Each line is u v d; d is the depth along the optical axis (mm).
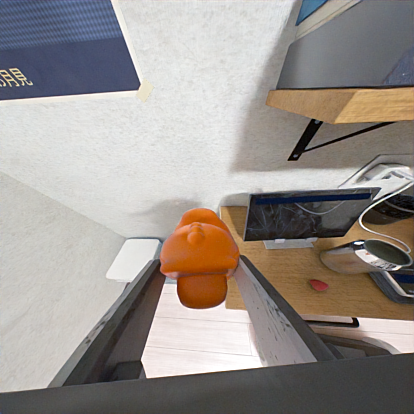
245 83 185
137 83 189
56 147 289
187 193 416
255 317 55
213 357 654
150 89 194
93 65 175
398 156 267
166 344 697
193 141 263
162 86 191
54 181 392
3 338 368
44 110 226
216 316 772
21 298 402
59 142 278
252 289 56
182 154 291
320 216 265
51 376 478
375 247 238
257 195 235
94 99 209
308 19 123
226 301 248
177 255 64
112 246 764
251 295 58
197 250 64
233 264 60
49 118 237
